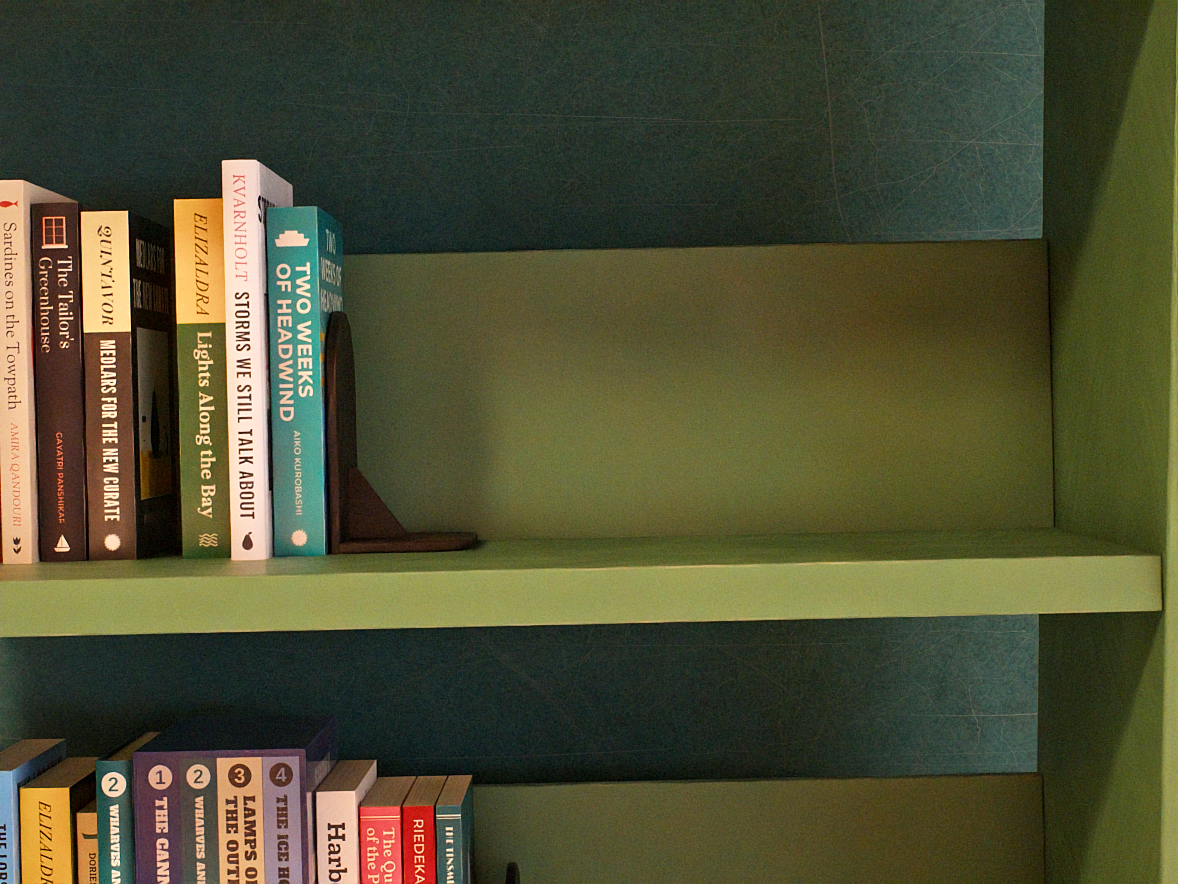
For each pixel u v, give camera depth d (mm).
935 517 1616
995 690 1796
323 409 1486
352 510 1541
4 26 1705
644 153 1706
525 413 1618
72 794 1554
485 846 1685
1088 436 1497
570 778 1787
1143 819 1364
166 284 1601
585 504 1618
